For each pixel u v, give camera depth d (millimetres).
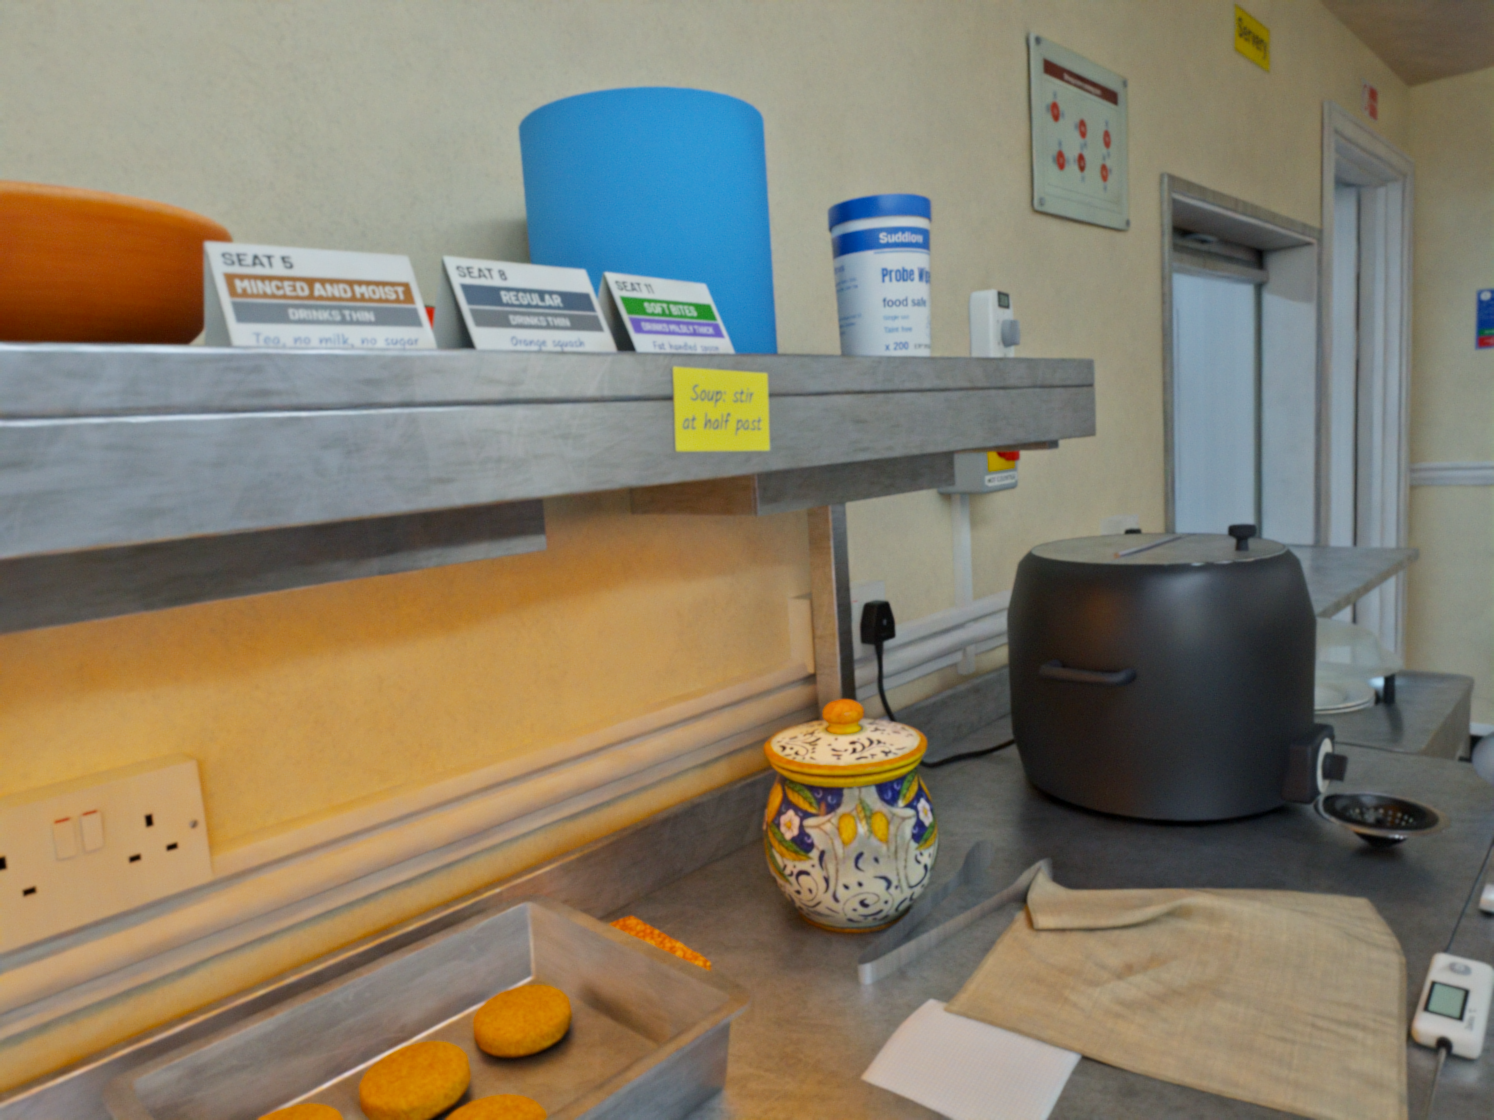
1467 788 1102
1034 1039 709
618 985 758
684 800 1068
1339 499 3630
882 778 845
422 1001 764
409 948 768
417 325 476
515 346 503
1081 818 1089
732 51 1076
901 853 847
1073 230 1669
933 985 788
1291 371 2771
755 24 1100
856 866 838
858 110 1238
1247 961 789
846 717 885
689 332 610
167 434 361
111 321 432
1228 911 834
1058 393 860
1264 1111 625
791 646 1184
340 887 783
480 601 878
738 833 1066
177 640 703
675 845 999
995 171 1480
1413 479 3582
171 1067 640
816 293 1193
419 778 841
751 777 1082
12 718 635
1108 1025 720
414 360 429
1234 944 815
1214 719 1008
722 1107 661
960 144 1409
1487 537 3472
